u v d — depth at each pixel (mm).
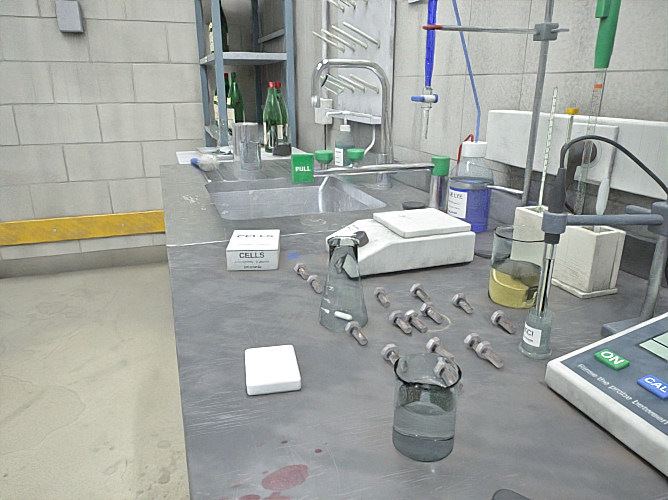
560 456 395
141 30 2988
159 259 3441
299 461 389
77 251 3249
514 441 411
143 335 2446
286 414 444
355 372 509
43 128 2975
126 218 3268
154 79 3091
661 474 377
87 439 1732
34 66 2866
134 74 3047
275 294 696
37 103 2927
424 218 826
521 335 584
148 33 3005
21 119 2924
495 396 470
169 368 2164
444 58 1233
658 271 524
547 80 920
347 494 358
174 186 1422
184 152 2328
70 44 2891
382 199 1266
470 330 596
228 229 1005
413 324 600
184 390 479
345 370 512
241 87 3275
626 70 765
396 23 1449
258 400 464
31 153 2994
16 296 2890
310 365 521
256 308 653
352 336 581
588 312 643
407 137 1459
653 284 530
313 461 389
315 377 500
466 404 458
